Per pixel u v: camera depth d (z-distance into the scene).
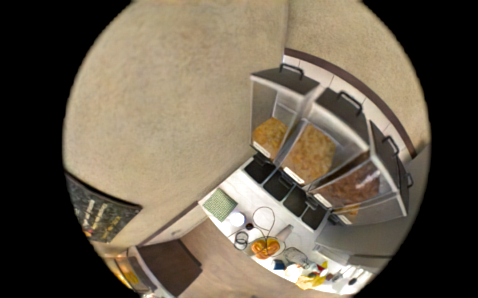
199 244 0.909
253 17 0.141
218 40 0.159
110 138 0.094
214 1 0.062
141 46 0.058
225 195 0.563
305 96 0.174
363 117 0.142
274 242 0.385
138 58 0.071
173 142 0.260
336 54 0.179
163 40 0.083
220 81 0.253
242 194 0.584
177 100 0.200
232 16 0.118
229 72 0.251
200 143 0.351
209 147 0.402
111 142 0.099
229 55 0.210
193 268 0.541
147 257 0.240
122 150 0.133
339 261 0.192
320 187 0.267
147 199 0.264
